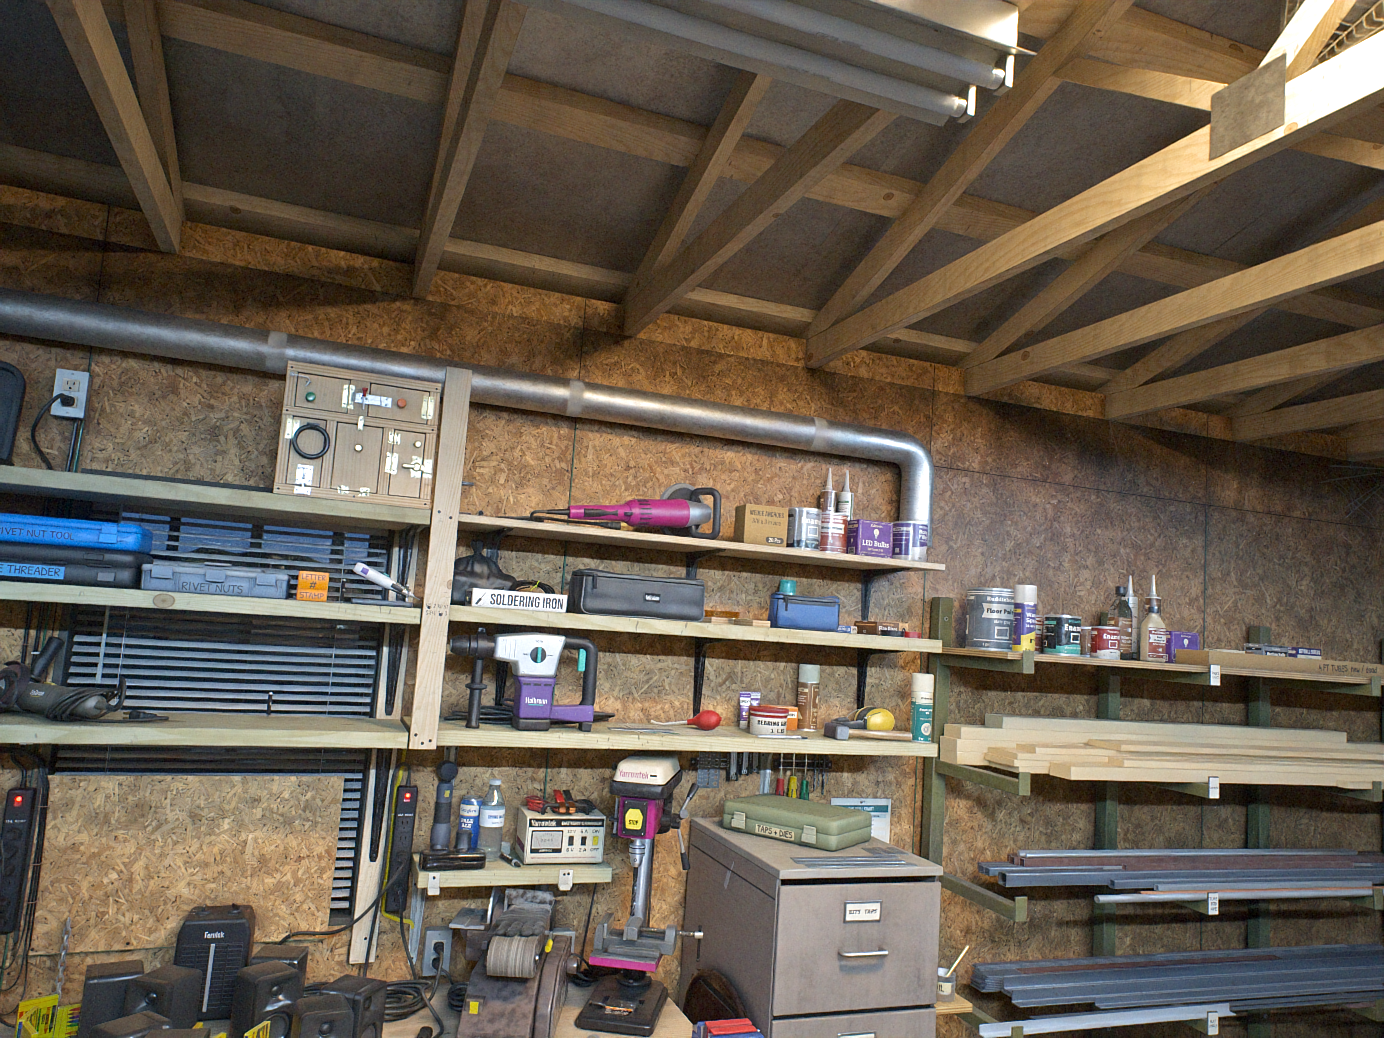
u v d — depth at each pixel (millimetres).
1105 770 2951
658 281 2656
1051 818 3379
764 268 2947
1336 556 3954
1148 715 3561
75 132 2369
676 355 3001
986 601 3059
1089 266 2865
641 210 2689
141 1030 1856
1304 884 3268
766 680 3034
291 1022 2178
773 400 3109
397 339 2708
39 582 2126
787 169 1919
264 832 2499
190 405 2515
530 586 2792
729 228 2187
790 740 2736
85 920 2354
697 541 2677
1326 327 3396
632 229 2760
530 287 2985
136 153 1968
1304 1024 3717
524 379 2703
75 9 1495
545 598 2526
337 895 2577
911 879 2599
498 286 2819
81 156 2439
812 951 2352
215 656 2516
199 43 2104
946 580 3295
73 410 2378
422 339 2732
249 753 2538
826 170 1815
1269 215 2832
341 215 2655
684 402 2870
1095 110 2434
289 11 2086
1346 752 3479
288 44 2113
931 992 2460
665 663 2921
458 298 2776
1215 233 2896
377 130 2392
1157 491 3650
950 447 3337
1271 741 3534
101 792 2381
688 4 1251
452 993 2572
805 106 2376
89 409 2436
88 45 1589
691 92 2322
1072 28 2113
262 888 2489
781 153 2488
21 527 2116
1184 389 3266
